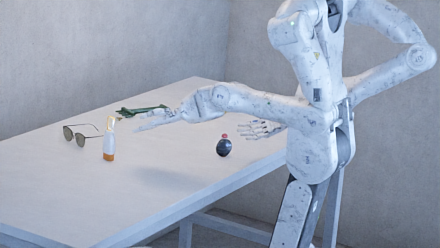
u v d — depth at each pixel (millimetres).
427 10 4541
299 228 3354
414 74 3332
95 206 3055
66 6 3947
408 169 4744
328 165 3219
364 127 4808
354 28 4728
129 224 2949
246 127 3517
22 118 3864
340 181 4232
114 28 4244
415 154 4712
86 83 4159
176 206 3134
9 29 3699
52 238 2821
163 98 4160
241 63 5058
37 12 3810
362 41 4722
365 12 3359
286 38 2993
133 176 3311
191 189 3242
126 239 2955
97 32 4150
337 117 3106
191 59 4816
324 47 3172
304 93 3042
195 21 4775
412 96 4660
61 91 4031
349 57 4770
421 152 4695
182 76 4779
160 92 4238
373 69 3389
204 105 3231
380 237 4887
